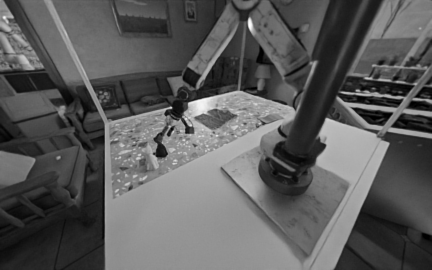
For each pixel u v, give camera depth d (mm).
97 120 1862
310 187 447
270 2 295
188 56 3062
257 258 307
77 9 1892
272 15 293
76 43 2017
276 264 298
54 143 1323
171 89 2820
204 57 347
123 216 386
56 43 1909
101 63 2268
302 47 308
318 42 1705
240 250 319
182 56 2986
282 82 2246
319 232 339
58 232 1096
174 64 2958
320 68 213
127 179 494
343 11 176
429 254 956
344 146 643
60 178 1025
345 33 181
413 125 847
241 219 376
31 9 1687
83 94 2085
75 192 1037
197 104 1132
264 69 2158
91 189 1427
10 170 955
